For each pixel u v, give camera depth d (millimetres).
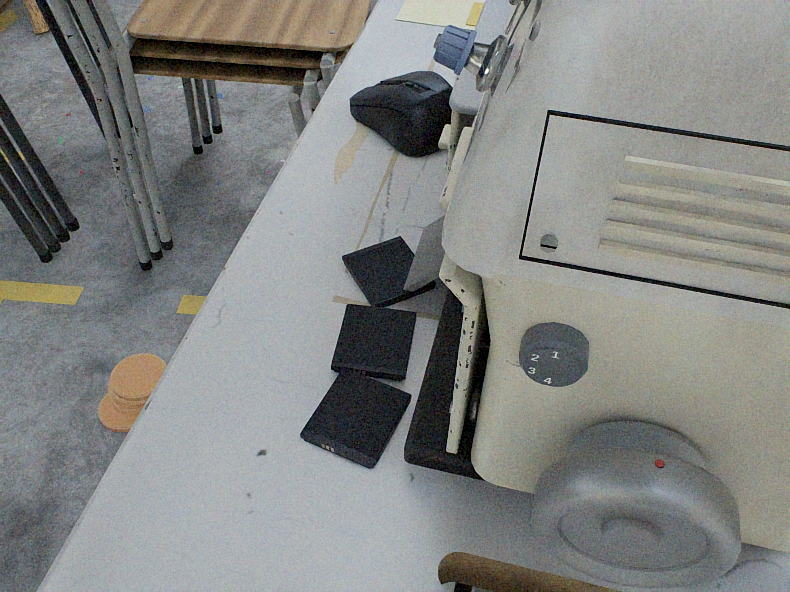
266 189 1748
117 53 1184
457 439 365
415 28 742
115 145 1324
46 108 1959
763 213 218
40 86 2030
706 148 215
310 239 530
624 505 269
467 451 383
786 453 296
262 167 1804
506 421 329
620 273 252
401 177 580
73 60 1676
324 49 1175
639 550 295
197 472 404
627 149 221
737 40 198
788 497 317
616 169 226
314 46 1174
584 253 250
